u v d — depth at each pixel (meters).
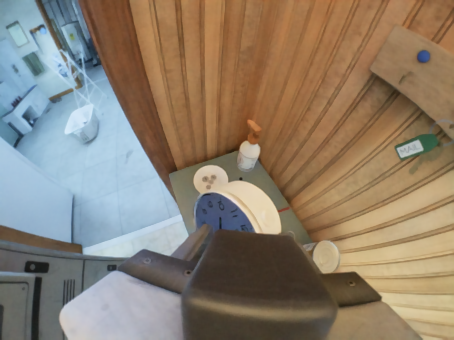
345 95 0.195
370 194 0.202
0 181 0.405
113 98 2.134
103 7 0.110
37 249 0.169
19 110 1.342
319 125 0.268
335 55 0.180
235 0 0.176
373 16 0.102
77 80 2.287
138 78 0.221
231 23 0.209
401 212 0.152
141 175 1.346
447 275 0.076
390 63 0.108
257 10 0.200
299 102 0.293
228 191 0.135
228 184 0.158
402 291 0.142
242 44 0.252
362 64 0.149
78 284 0.242
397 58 0.098
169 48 0.207
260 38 0.253
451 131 0.070
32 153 1.348
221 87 0.322
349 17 0.129
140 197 1.220
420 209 0.124
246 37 0.242
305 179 0.356
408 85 0.100
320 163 0.297
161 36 0.185
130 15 0.136
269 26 0.235
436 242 0.098
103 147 1.506
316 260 0.248
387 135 0.154
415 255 0.128
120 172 1.341
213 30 0.210
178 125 0.357
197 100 0.323
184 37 0.202
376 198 0.192
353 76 0.170
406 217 0.144
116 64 0.181
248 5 0.189
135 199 1.204
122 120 1.797
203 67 0.264
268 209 0.132
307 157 0.328
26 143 1.443
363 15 0.112
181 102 0.308
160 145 0.375
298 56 0.244
